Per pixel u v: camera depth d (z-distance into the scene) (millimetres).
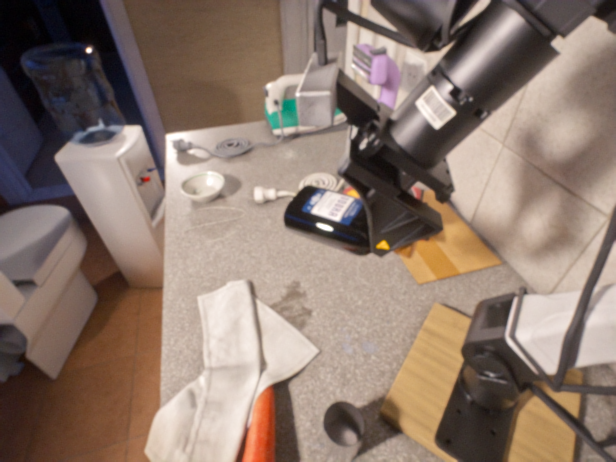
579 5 180
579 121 477
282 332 555
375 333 552
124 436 1274
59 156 1262
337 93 265
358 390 488
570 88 480
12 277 1245
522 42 213
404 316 573
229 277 643
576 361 326
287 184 853
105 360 1488
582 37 453
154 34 1902
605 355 308
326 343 541
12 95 2532
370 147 258
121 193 1360
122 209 1415
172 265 668
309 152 961
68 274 1420
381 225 315
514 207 613
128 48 1901
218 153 951
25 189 2343
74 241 1459
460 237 698
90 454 1237
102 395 1383
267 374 490
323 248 691
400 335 548
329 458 430
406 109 268
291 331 556
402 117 270
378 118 289
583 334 308
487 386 394
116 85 3811
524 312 357
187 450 435
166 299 611
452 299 595
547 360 338
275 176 880
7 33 2846
